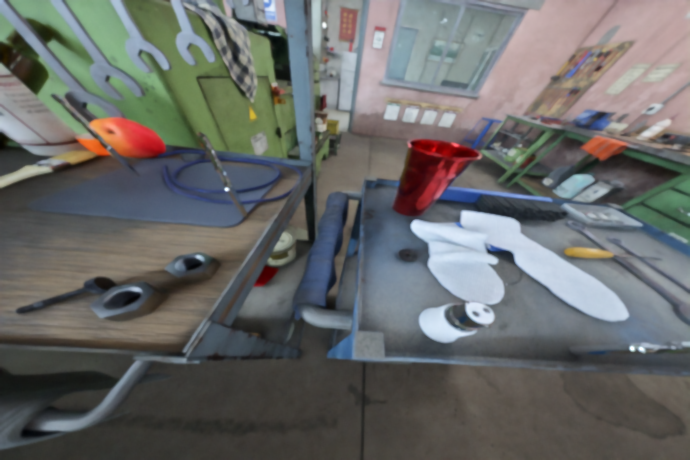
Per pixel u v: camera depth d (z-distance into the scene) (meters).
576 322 0.200
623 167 1.907
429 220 0.317
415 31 2.500
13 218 0.199
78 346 0.124
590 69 2.319
